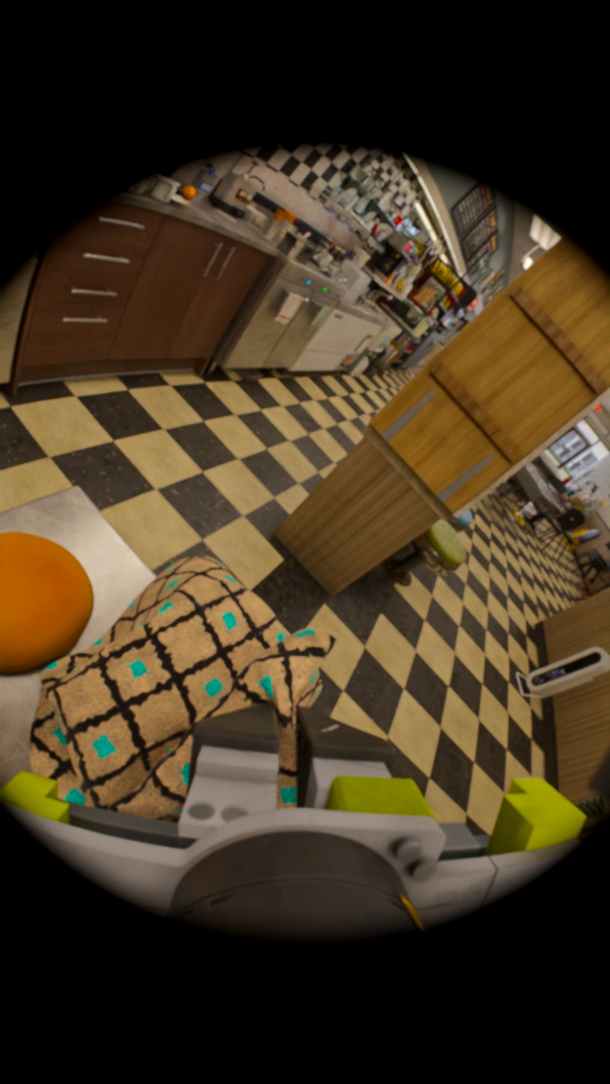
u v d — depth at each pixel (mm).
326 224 2616
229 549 1583
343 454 2927
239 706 154
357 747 104
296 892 50
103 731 146
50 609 213
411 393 1250
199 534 1525
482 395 1178
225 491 1781
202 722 107
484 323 1103
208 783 88
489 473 1249
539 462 5823
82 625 233
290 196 2100
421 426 1275
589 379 1038
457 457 1268
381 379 5448
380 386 5127
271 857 58
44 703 160
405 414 1277
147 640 172
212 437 1964
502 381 1143
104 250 1079
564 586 5613
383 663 1790
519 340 1085
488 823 1588
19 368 1213
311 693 229
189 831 72
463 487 1293
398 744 1545
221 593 210
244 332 2039
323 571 1784
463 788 1627
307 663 161
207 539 1537
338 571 1742
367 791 81
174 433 1787
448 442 1262
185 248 1336
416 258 3710
